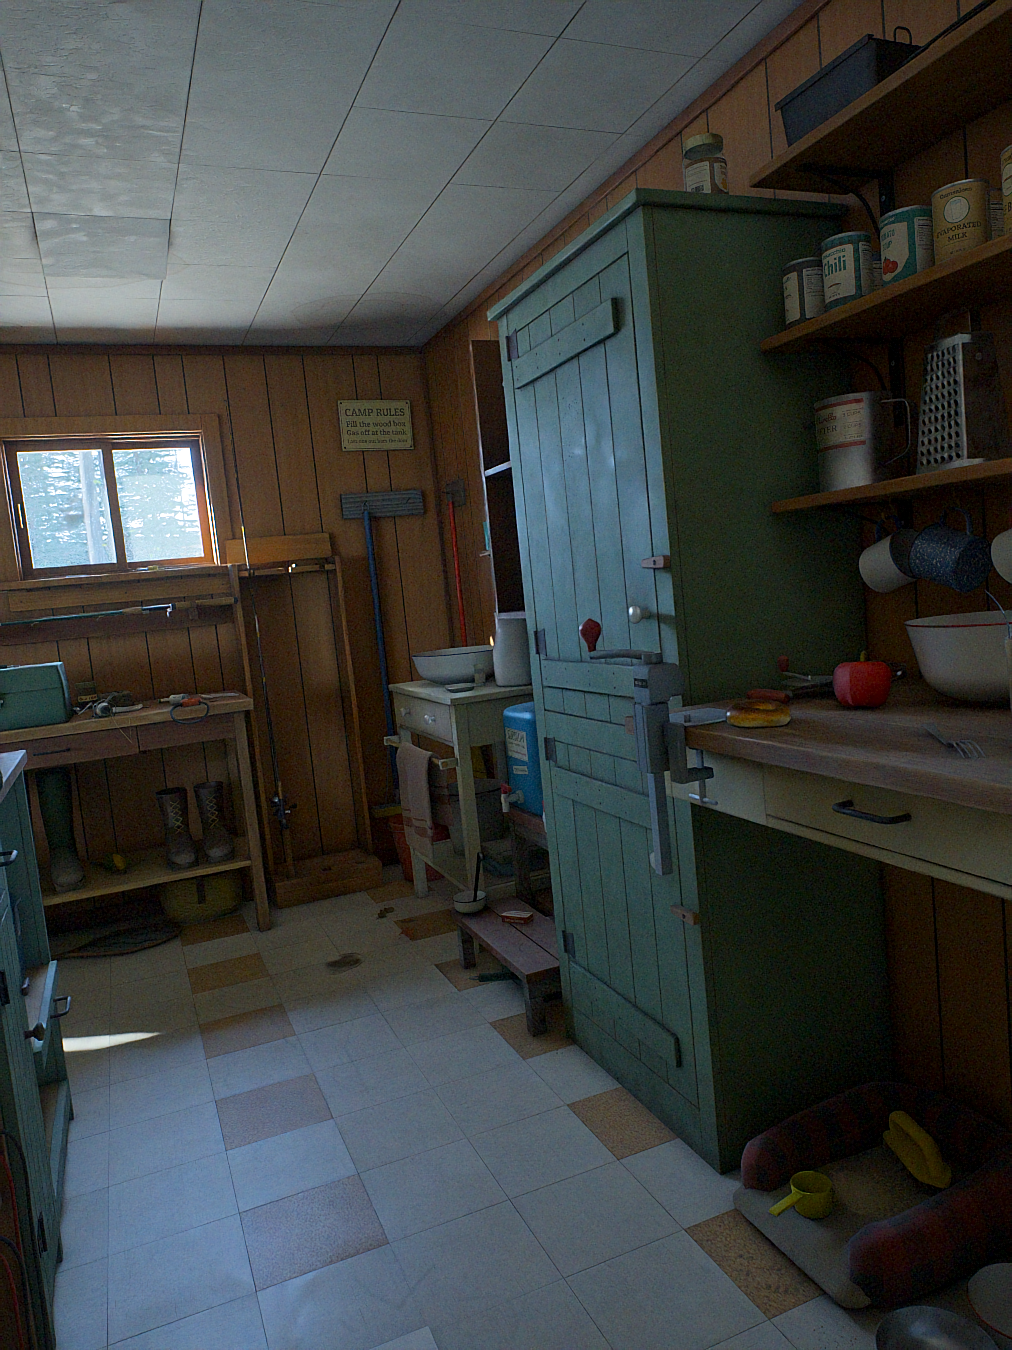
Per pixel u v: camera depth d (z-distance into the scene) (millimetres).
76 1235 1765
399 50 1793
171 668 3634
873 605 1804
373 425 3876
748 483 1701
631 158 2342
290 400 3755
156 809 3638
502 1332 1437
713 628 1688
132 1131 2107
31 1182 1479
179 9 1608
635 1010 1963
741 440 1691
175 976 2995
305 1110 2124
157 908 3650
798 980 1802
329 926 3318
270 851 3661
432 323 3626
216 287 2992
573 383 1889
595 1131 1934
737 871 1735
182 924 3496
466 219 2641
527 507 2166
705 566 1675
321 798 3882
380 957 2985
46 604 3434
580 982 2200
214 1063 2389
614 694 1871
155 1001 2814
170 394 3584
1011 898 1017
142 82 1814
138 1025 2658
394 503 3918
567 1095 2079
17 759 1971
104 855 3362
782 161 1561
